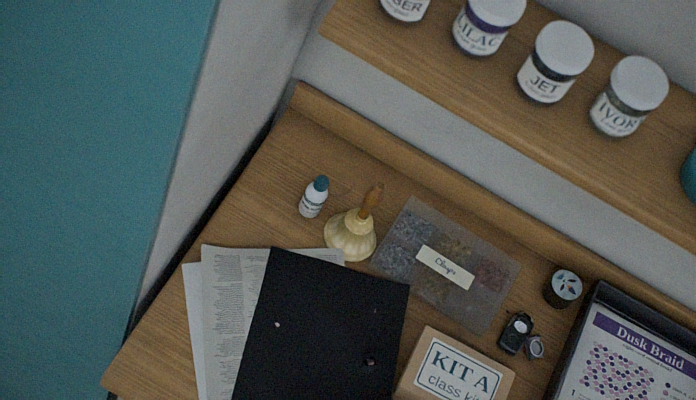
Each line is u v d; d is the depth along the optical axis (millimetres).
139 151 1333
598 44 1511
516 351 1775
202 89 1246
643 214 1405
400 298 1771
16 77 1335
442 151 1831
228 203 1787
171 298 1690
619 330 1843
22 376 2066
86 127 1347
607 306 1869
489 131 1420
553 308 1846
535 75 1397
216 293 1698
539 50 1375
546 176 1764
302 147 1868
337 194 1843
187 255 1729
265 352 1682
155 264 1621
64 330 1824
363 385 1690
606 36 1512
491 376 1718
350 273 1768
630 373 1811
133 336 1649
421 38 1441
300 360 1690
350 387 1684
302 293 1732
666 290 1835
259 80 1581
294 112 1895
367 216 1742
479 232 1878
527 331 1805
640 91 1372
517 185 1810
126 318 1686
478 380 1709
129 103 1270
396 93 1779
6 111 1403
